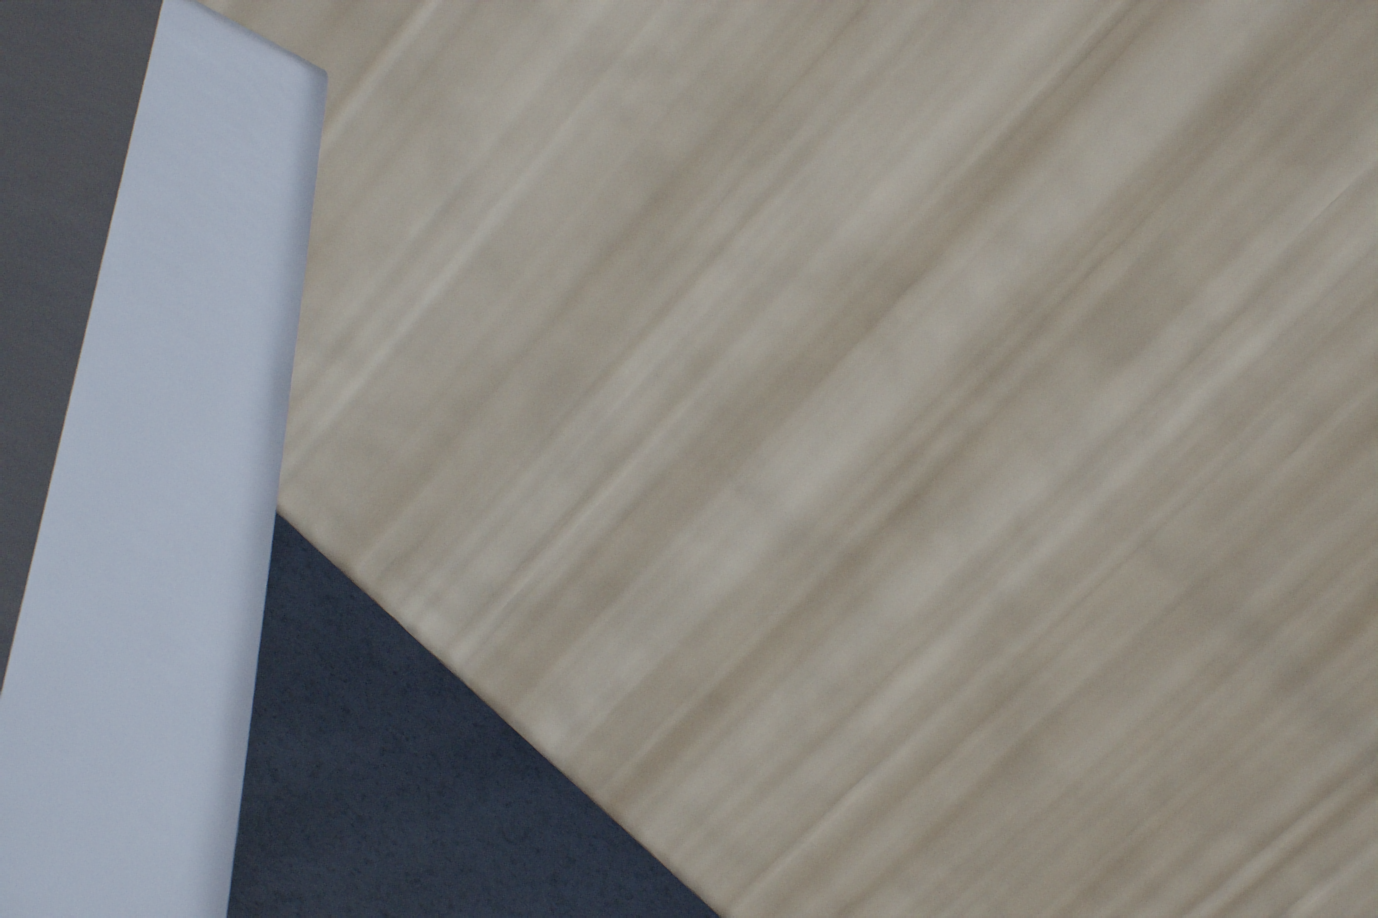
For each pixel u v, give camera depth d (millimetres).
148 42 63
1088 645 266
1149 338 253
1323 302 247
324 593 1365
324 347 280
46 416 51
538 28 261
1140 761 268
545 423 275
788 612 275
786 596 274
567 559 280
